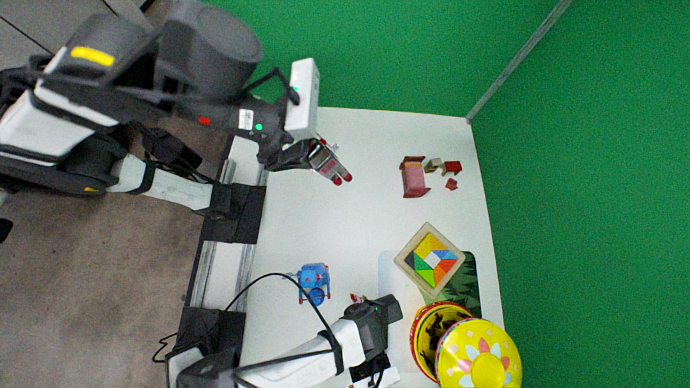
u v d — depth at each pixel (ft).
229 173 2.221
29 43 3.043
